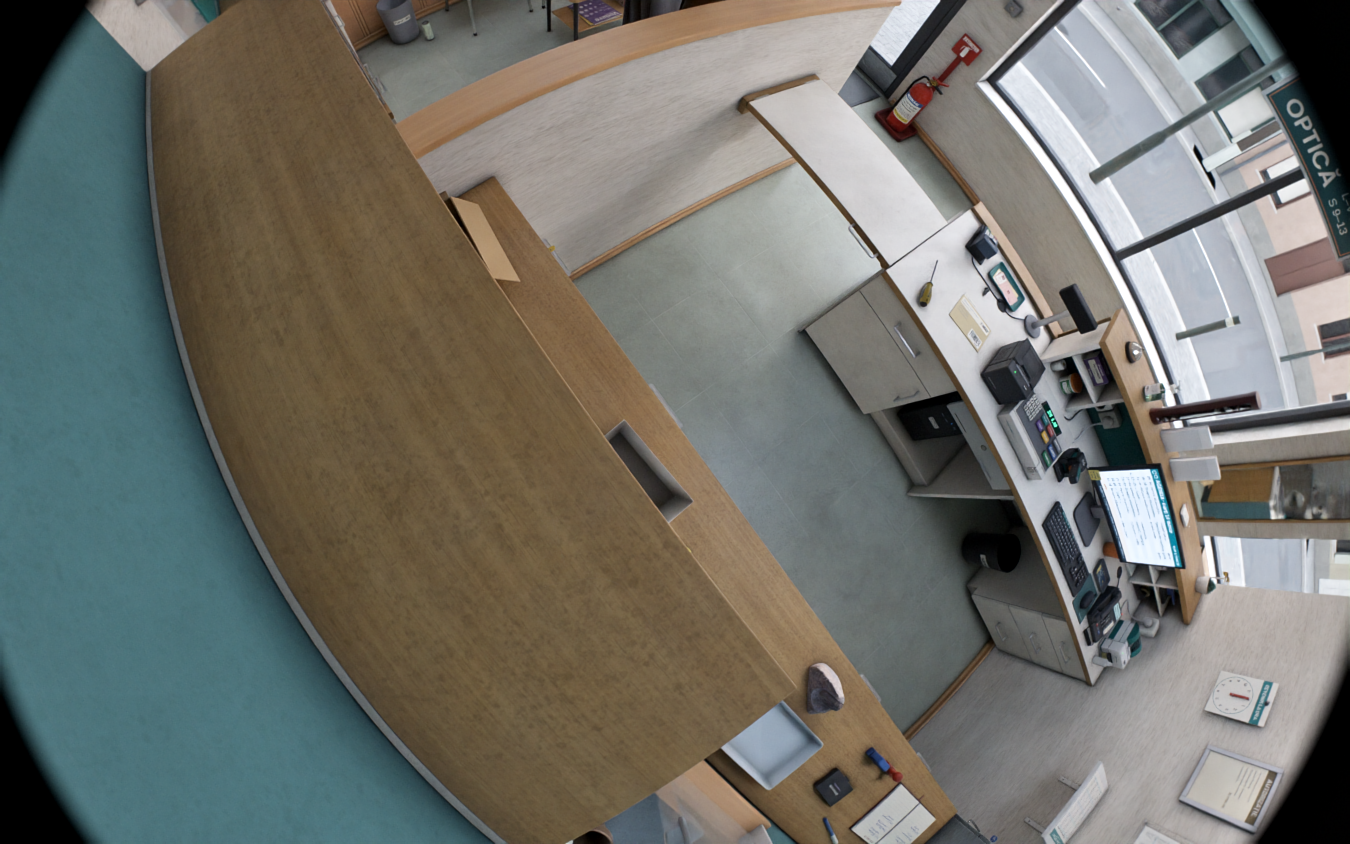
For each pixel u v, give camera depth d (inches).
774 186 85.01
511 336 10.85
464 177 37.10
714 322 78.99
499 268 34.53
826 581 76.69
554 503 10.55
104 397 5.58
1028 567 71.11
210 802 3.56
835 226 86.18
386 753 8.57
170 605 5.37
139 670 3.87
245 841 3.59
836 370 77.07
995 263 56.12
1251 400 27.53
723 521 39.18
